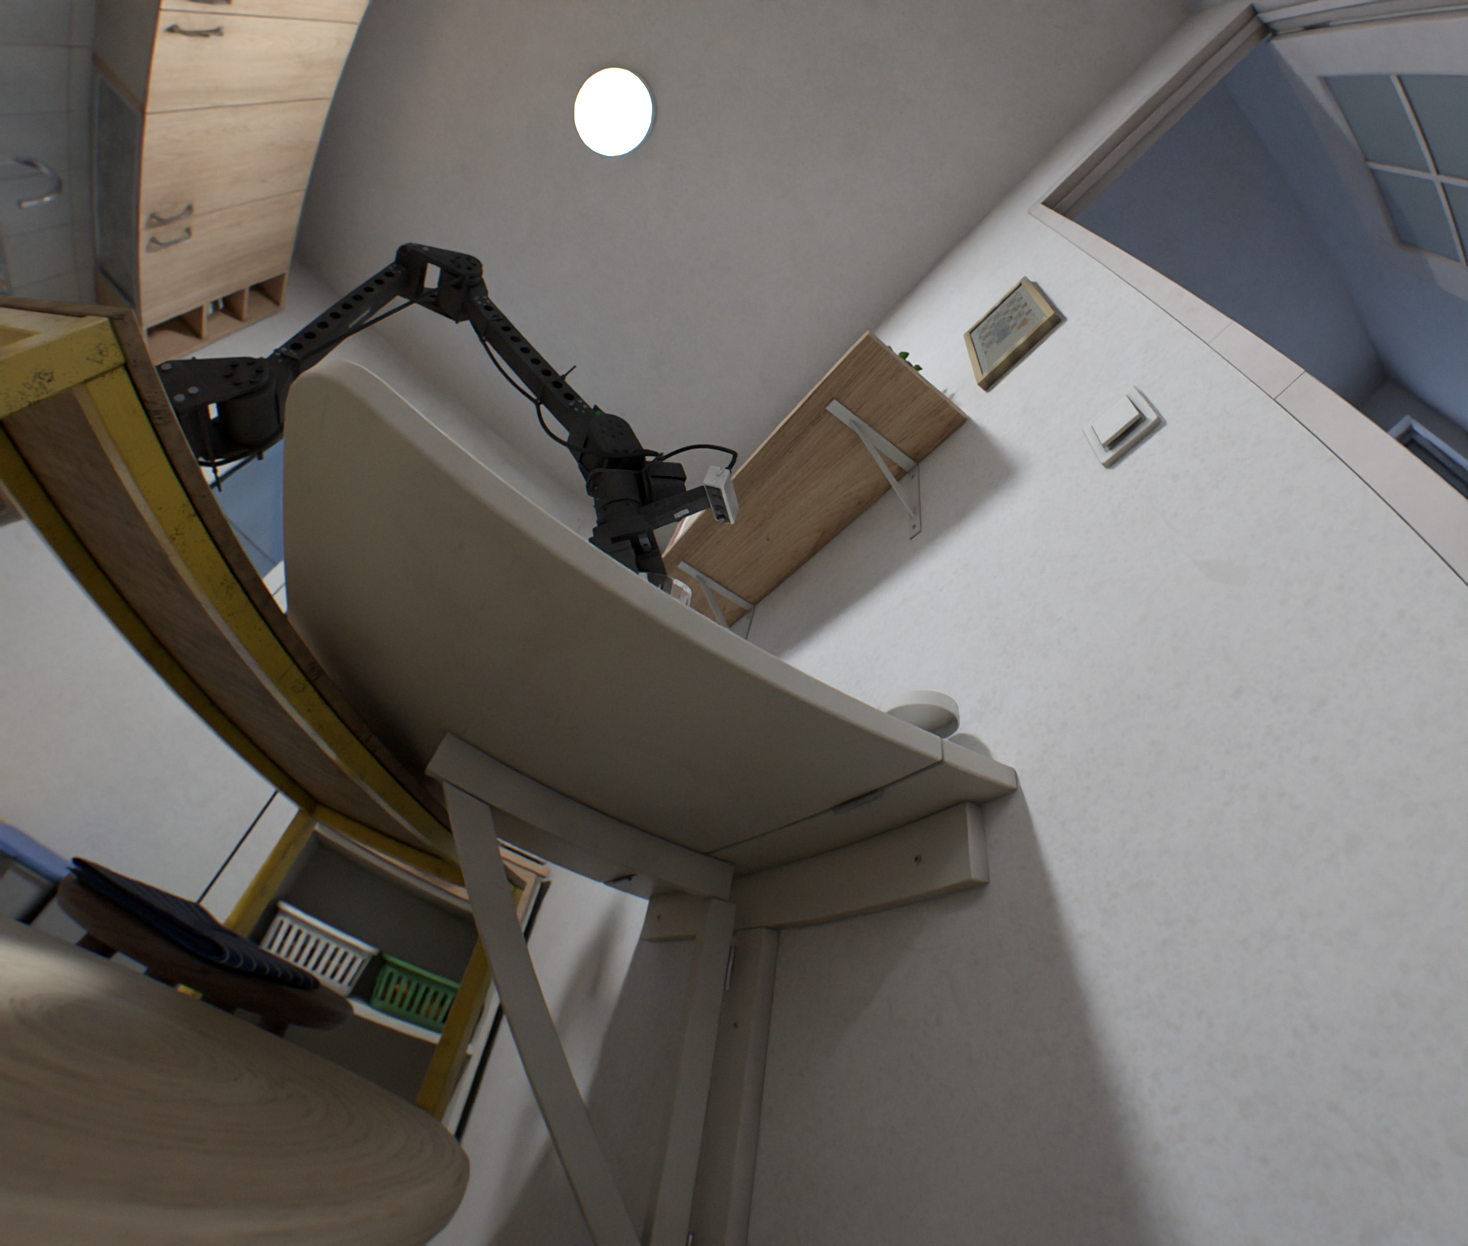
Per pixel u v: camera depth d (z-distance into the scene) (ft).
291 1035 1.487
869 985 1.099
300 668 0.947
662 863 1.471
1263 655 1.047
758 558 3.525
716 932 1.391
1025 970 0.893
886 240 6.147
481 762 1.292
